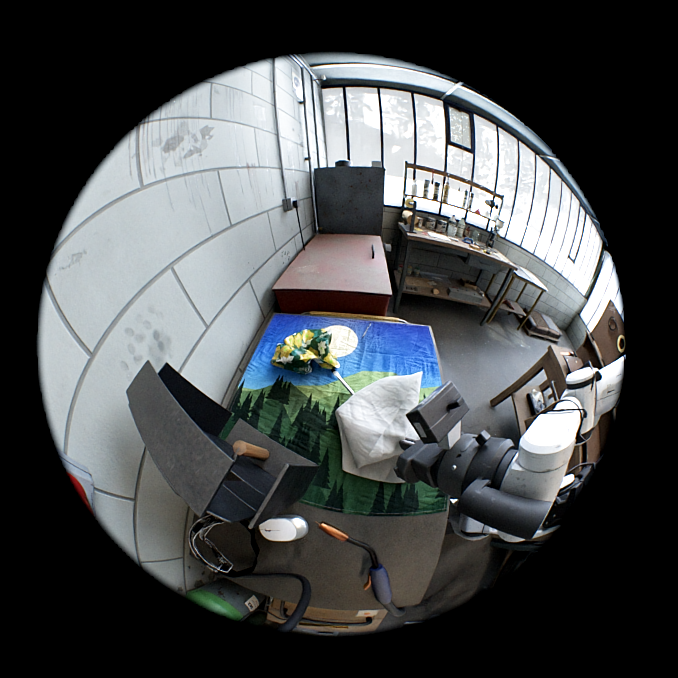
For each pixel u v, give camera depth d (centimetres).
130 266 15.4
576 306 100.5
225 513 8.4
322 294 64.8
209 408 30.0
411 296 208.8
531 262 119.4
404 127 67.5
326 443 35.6
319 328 58.7
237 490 14.4
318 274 70.3
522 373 121.3
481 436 12.3
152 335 23.7
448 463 14.4
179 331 31.0
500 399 98.3
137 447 16.6
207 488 7.4
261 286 65.0
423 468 17.4
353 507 25.9
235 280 48.9
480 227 126.6
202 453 9.1
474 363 138.6
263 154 38.5
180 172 15.8
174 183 16.3
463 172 86.8
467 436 15.8
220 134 17.1
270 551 18.1
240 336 56.0
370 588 10.1
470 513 7.0
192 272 31.8
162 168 10.8
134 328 19.1
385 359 49.3
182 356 32.4
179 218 22.7
